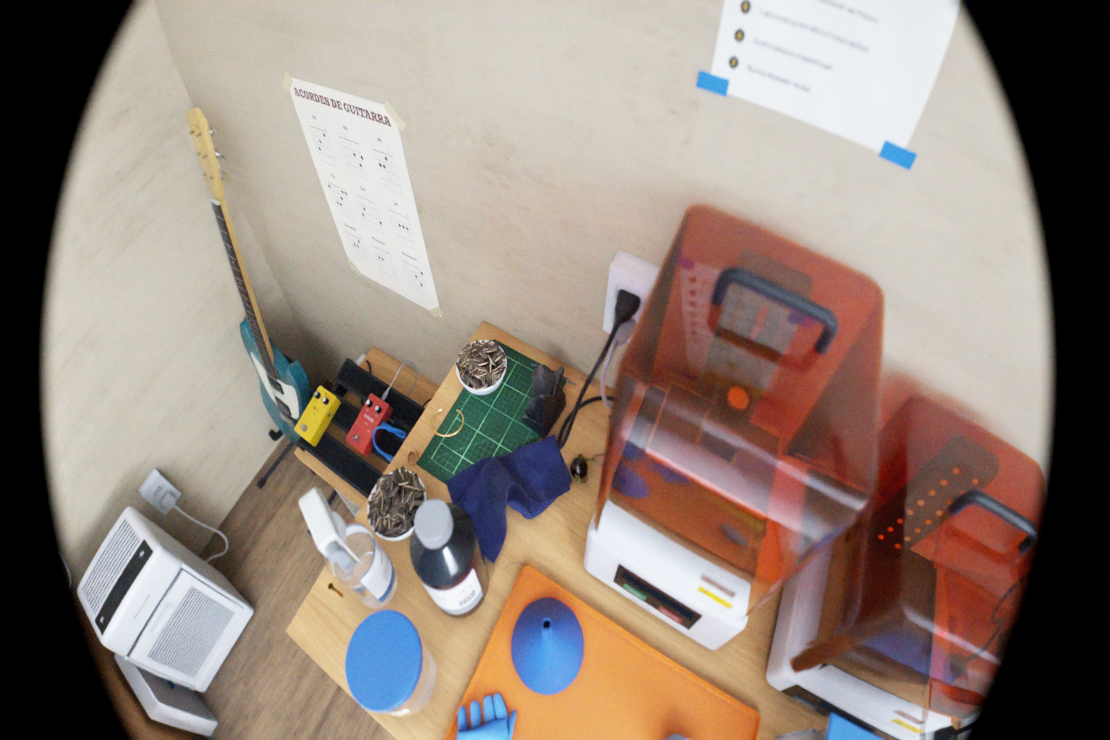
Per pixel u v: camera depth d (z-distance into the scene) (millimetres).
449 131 704
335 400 1197
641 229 634
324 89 787
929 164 398
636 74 506
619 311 654
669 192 577
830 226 493
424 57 639
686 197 569
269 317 1540
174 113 1042
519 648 639
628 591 656
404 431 1201
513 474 791
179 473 1366
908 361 533
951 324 474
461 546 569
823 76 407
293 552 1535
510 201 730
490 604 695
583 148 602
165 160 1060
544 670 615
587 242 699
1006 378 465
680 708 617
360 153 849
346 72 735
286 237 1256
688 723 607
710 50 450
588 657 654
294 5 695
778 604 686
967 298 447
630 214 628
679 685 632
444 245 893
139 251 1067
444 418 858
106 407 1084
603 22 488
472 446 828
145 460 1239
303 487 1658
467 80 628
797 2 381
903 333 516
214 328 1351
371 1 620
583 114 572
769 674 610
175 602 1106
